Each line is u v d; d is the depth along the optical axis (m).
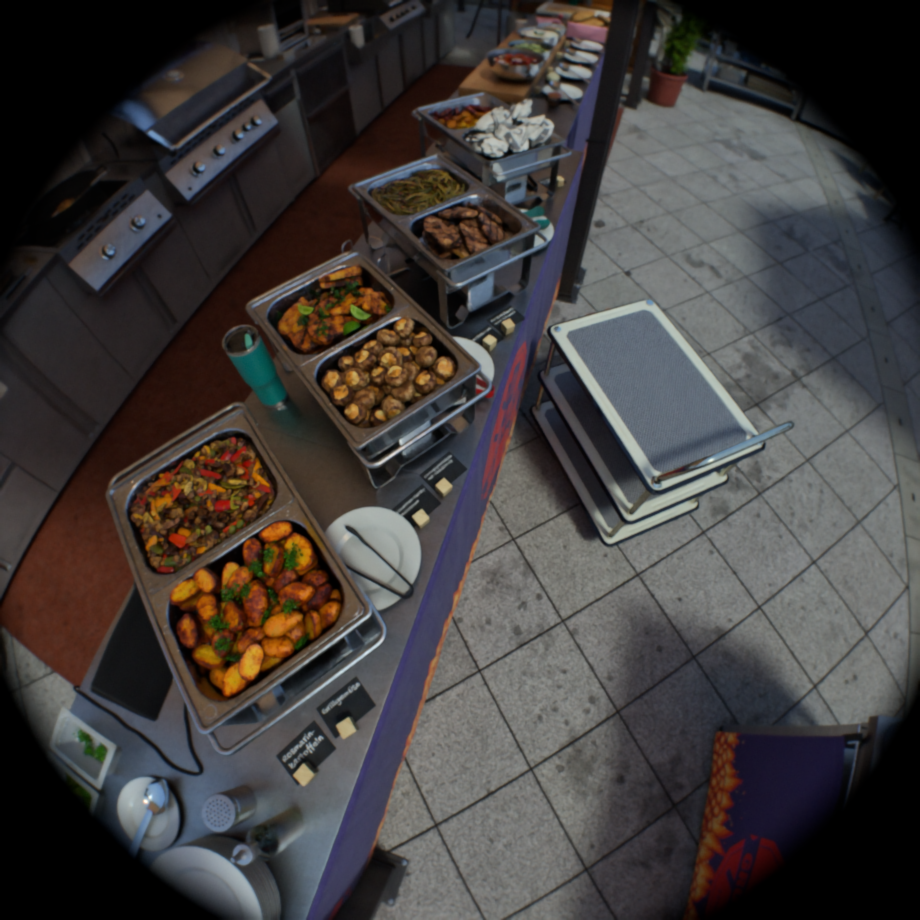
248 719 0.829
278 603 0.792
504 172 1.444
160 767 0.815
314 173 3.276
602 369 1.583
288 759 0.835
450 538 1.108
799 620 1.787
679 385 1.551
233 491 0.879
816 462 2.157
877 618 1.772
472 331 1.372
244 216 2.747
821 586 1.854
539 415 2.106
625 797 1.502
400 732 1.192
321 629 0.760
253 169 2.664
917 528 1.971
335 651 0.908
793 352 2.514
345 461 1.156
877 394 2.376
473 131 1.575
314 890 0.723
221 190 2.479
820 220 3.239
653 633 1.781
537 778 1.542
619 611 1.825
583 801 1.500
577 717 1.638
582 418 1.793
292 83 2.684
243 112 2.336
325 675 0.914
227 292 2.742
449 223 1.273
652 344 1.642
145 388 2.382
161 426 2.259
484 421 1.214
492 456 1.532
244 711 0.836
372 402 0.983
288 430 1.202
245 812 0.745
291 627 0.740
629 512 1.570
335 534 1.044
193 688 0.695
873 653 1.701
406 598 0.960
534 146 1.508
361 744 0.853
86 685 0.883
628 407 1.505
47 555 1.913
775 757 1.183
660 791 1.506
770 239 3.057
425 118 1.647
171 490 0.875
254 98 2.373
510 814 1.484
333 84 3.087
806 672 1.686
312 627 0.750
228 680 0.712
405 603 0.986
